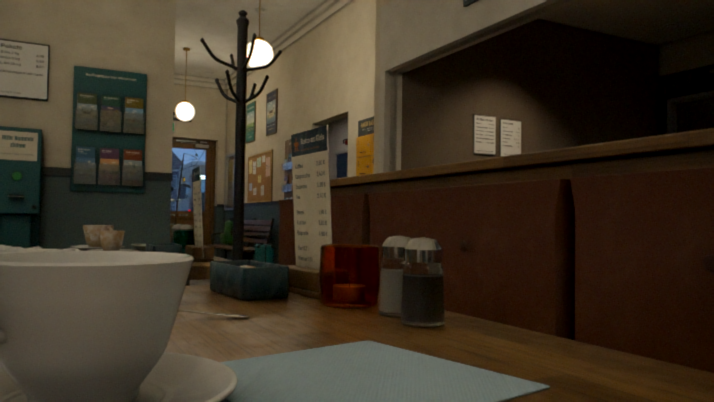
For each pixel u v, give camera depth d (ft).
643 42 18.688
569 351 1.495
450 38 12.039
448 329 1.779
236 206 8.235
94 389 0.859
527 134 16.411
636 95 18.483
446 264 4.223
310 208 2.617
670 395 1.118
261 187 29.580
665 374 1.277
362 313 2.065
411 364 1.310
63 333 0.812
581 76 17.412
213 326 1.769
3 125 10.731
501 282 3.725
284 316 1.974
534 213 3.496
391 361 1.335
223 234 30.496
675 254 2.700
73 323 0.813
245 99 8.315
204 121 35.322
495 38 15.970
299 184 2.704
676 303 2.683
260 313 2.030
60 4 11.197
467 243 4.031
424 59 13.512
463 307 4.044
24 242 10.490
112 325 0.836
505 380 1.188
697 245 2.610
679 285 2.674
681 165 2.923
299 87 25.550
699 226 2.609
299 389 1.102
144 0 11.888
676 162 2.946
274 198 27.974
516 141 16.189
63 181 11.153
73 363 0.826
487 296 3.832
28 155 10.386
